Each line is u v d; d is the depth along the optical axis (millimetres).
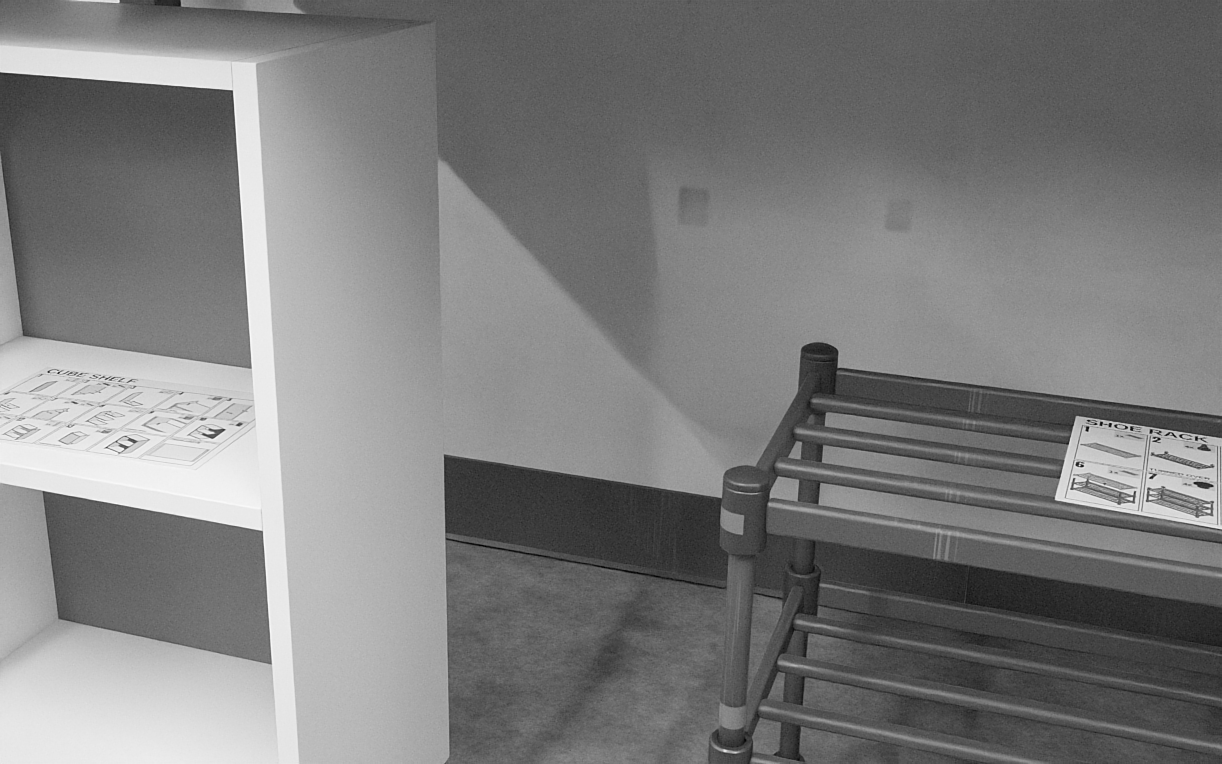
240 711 1158
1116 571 739
